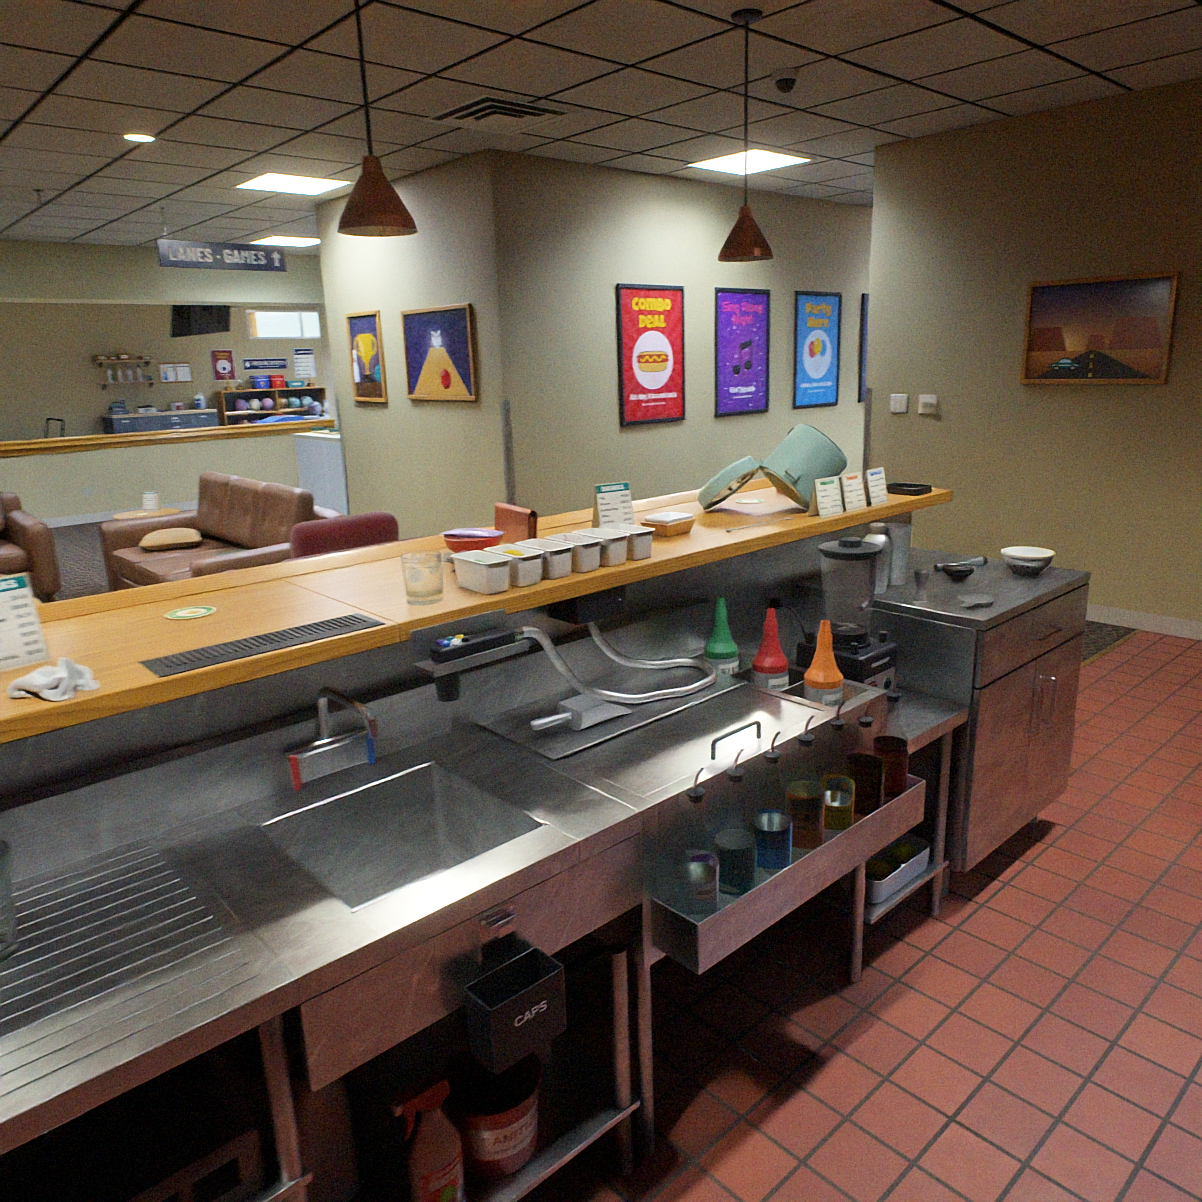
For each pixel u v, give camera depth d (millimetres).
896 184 5534
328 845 1660
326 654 1619
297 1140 1243
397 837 1760
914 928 2490
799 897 1756
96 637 1674
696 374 6837
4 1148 964
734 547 2346
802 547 2777
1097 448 4991
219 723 1642
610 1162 1796
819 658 2067
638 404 6471
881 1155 1792
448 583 2000
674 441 6799
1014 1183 1724
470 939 1357
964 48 3807
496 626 1855
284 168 5689
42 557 6043
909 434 5797
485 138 5086
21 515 6273
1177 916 2506
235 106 4316
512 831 1621
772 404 7512
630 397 6407
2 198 6362
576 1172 1776
